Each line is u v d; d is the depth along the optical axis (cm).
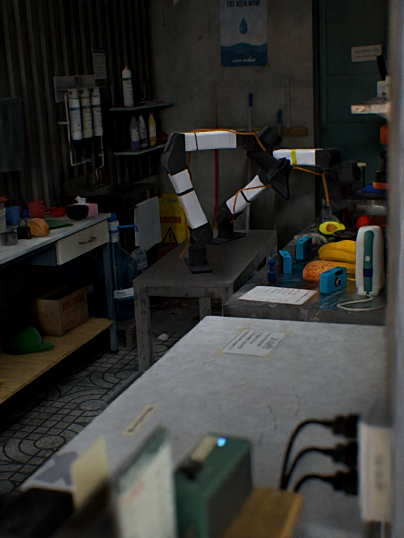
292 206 601.6
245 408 162.1
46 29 463.3
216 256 284.6
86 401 384.7
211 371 182.8
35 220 376.9
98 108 504.6
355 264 260.7
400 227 77.6
